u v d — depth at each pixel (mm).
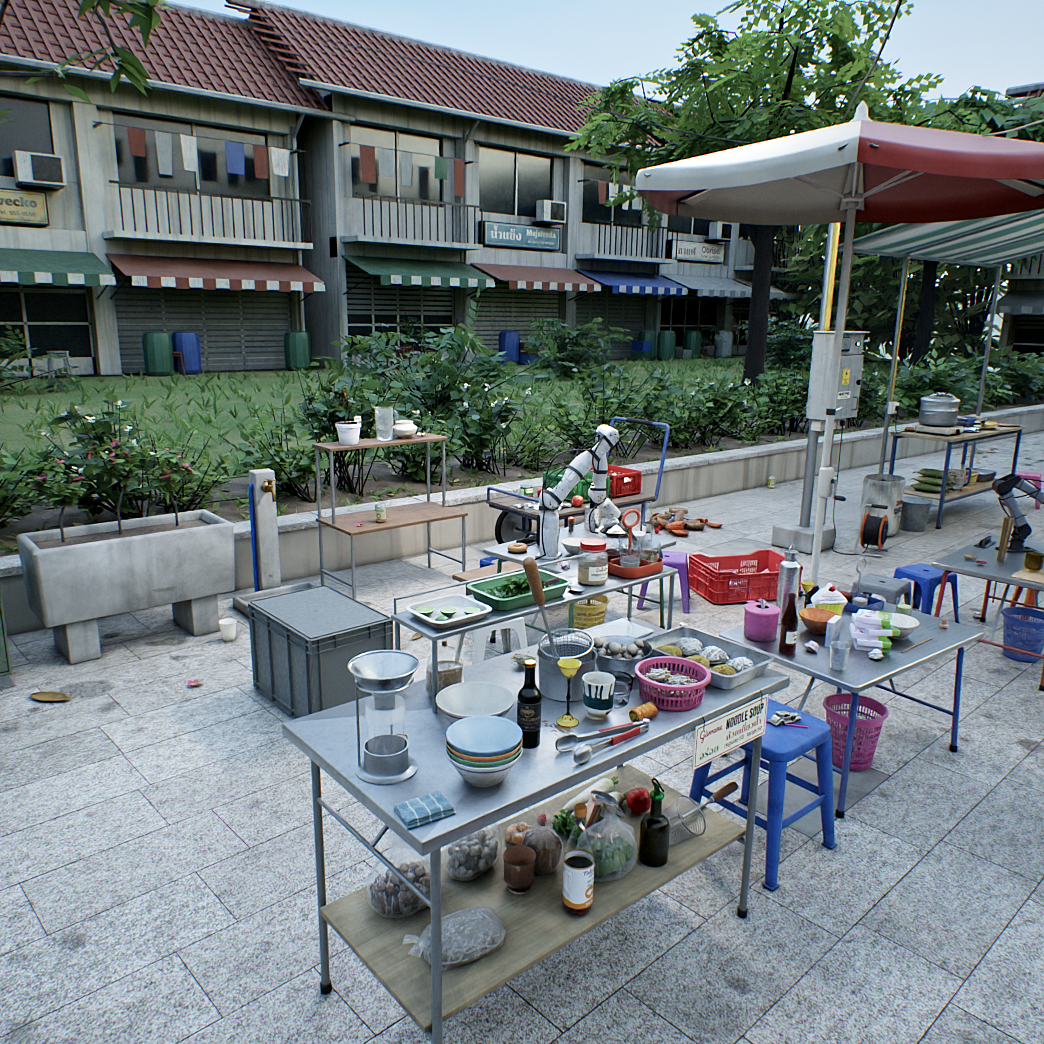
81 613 4124
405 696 2166
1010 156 3092
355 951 1984
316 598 3904
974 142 3352
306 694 3534
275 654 3713
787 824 2652
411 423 5374
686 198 4581
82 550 4059
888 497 6722
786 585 3344
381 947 1987
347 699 3597
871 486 6749
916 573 4855
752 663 2340
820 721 2761
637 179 3746
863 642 3125
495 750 1810
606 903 2147
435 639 2023
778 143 3703
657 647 2465
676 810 2554
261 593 5066
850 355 6032
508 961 1950
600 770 1872
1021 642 4361
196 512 4762
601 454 4188
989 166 3084
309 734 1965
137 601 4284
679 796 2450
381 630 3643
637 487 6256
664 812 2383
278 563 5143
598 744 1887
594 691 2024
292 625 3568
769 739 2639
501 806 1694
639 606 5080
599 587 2395
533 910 2118
